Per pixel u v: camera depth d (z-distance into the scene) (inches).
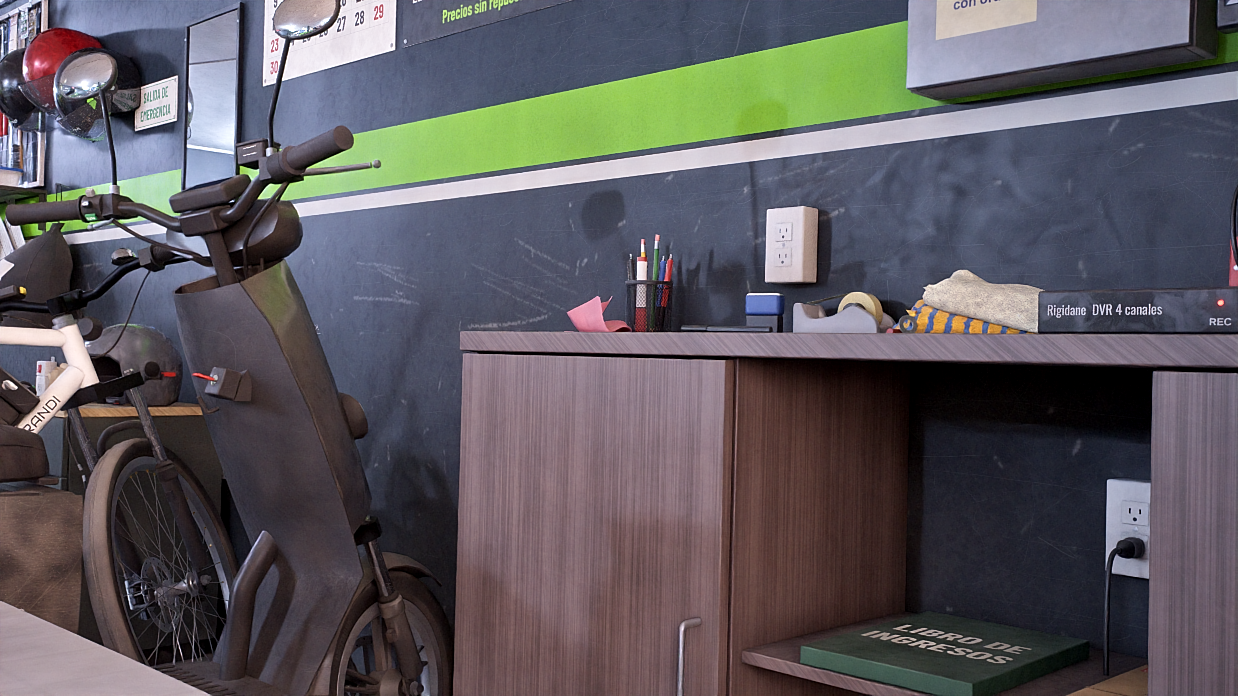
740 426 58.98
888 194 71.30
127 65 144.41
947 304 54.93
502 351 70.49
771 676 60.88
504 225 96.40
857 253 72.71
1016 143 65.72
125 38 148.82
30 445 65.90
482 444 71.41
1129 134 61.45
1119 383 61.44
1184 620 43.13
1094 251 62.53
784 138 76.84
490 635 70.37
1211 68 58.80
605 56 88.73
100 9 154.38
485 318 97.79
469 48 100.28
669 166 83.84
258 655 77.22
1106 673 56.45
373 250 109.49
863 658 54.60
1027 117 65.32
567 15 91.80
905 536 69.62
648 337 62.04
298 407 72.53
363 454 109.71
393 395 106.63
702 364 59.39
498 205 97.01
